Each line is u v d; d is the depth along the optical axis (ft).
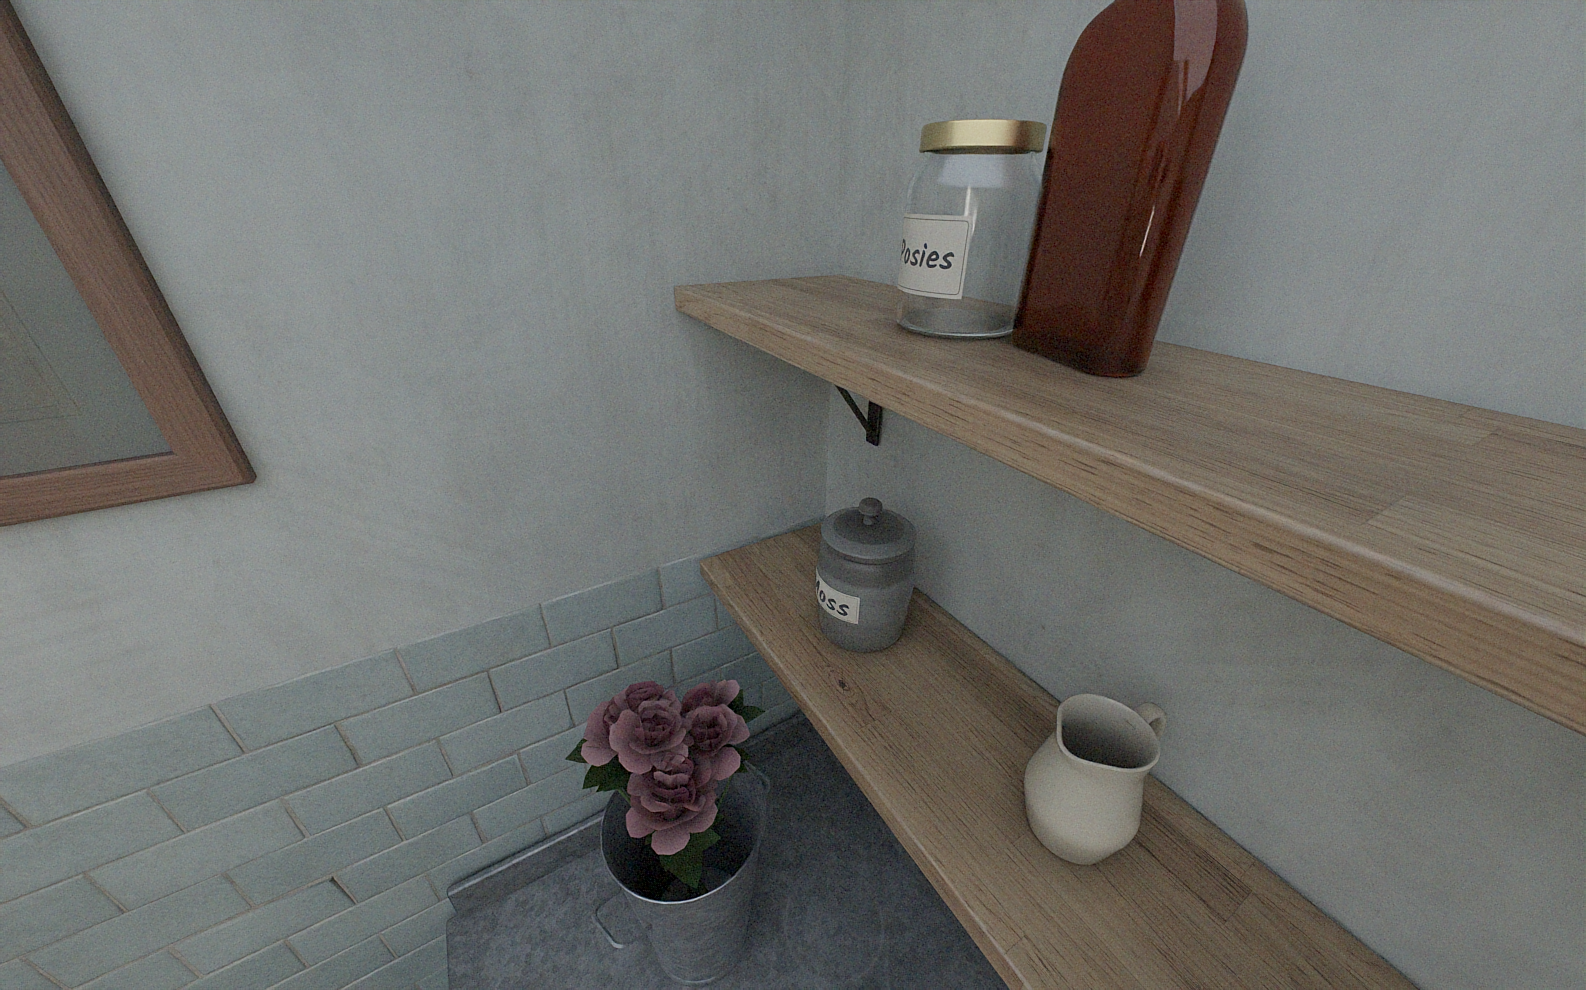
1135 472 0.711
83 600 1.548
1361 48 0.949
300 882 2.238
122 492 1.453
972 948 2.581
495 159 1.610
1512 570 0.512
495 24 1.491
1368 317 1.021
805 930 2.671
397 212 1.548
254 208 1.404
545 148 1.660
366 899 2.435
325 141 1.419
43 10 1.135
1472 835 1.074
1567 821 0.964
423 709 2.199
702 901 1.984
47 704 1.602
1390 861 1.196
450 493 1.927
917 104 1.771
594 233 1.821
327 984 2.519
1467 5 0.847
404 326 1.664
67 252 1.243
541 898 2.776
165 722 1.761
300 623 1.854
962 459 1.984
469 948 2.589
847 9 1.926
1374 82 0.946
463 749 2.370
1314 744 1.264
